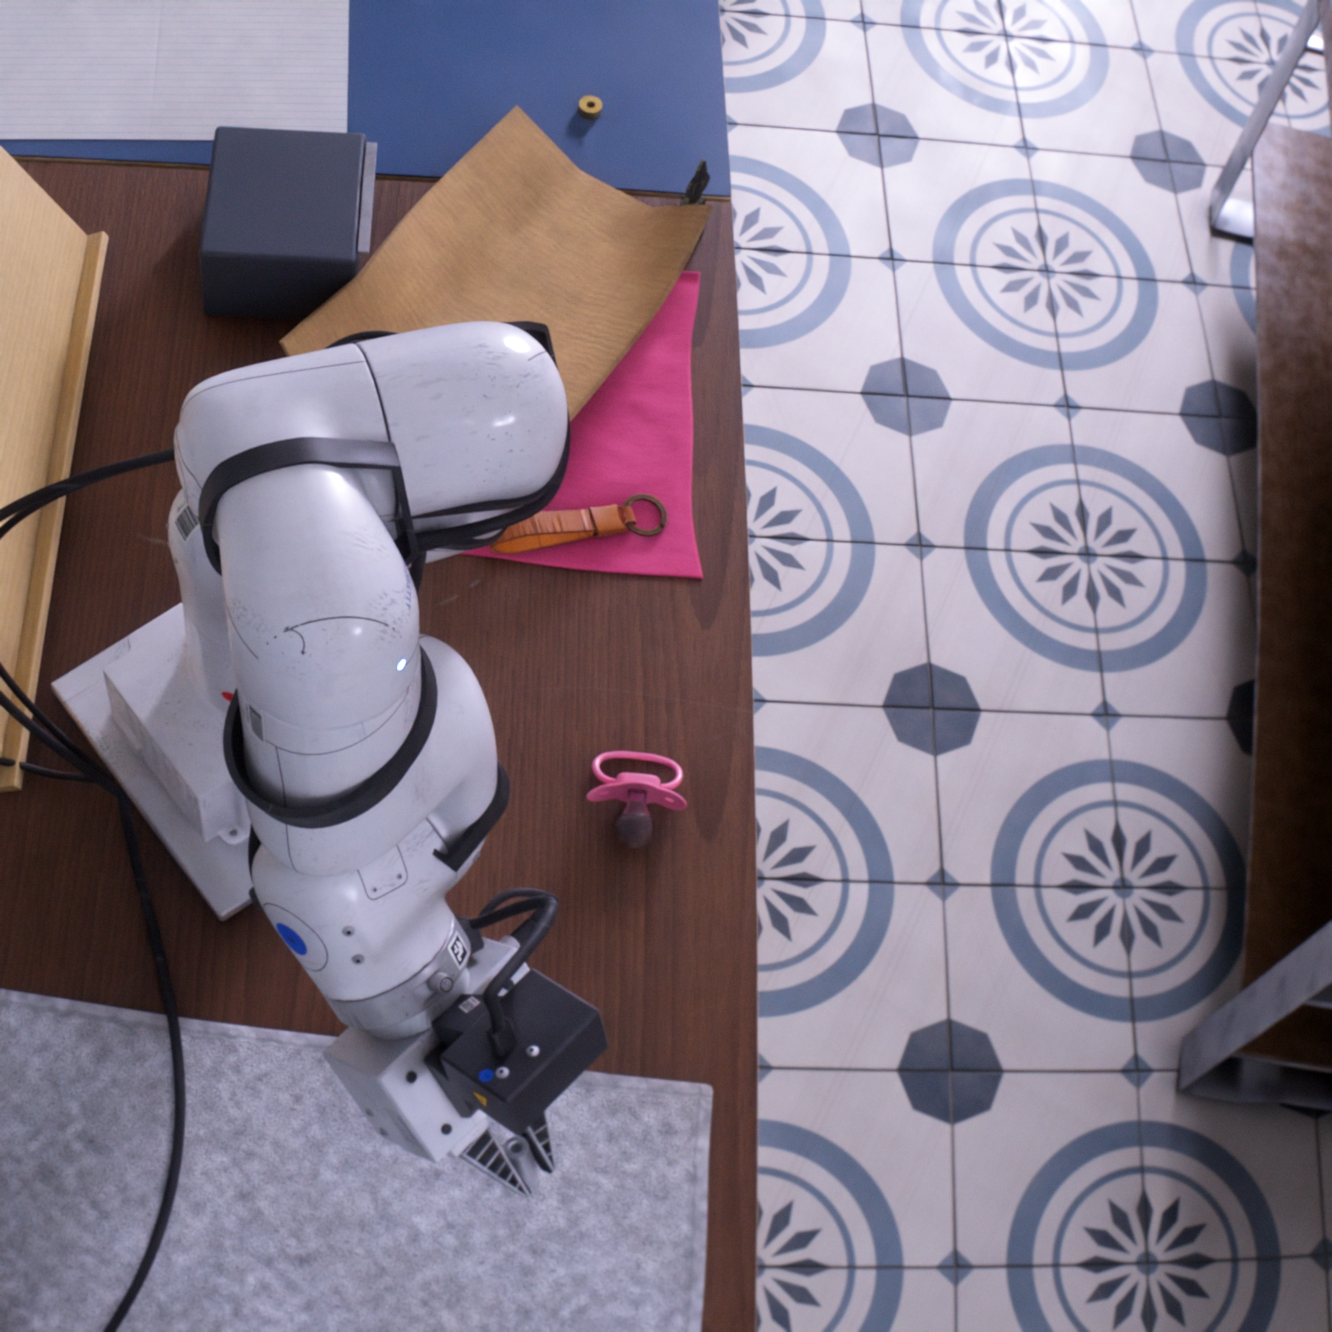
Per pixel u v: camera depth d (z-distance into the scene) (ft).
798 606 7.250
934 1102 6.258
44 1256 3.697
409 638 2.729
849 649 7.155
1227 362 7.817
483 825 3.267
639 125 5.206
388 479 2.868
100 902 4.104
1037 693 7.047
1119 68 8.675
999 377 7.780
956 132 8.457
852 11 8.836
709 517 4.582
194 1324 3.627
